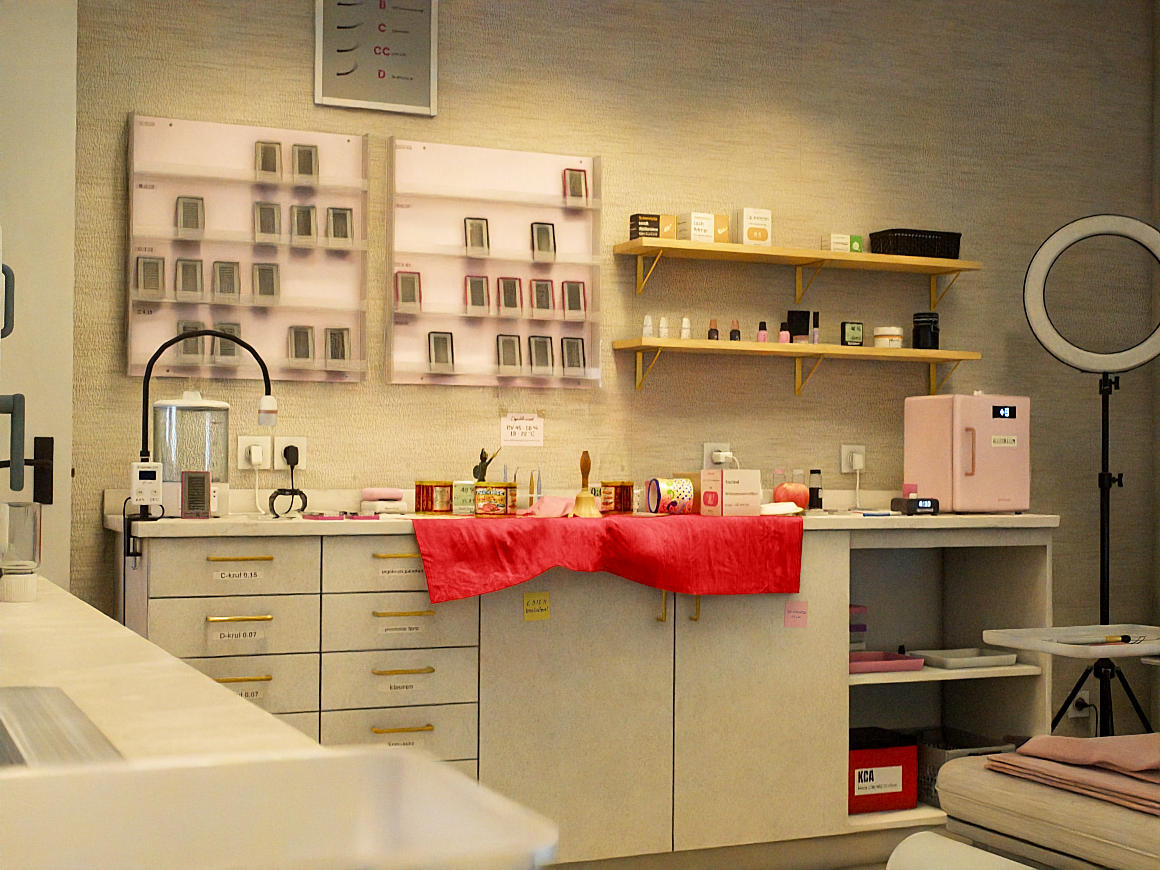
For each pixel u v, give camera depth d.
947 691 4.786
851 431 4.704
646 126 4.441
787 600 4.040
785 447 4.612
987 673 4.338
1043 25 5.009
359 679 3.586
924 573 4.794
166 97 3.910
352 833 0.485
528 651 3.753
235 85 3.979
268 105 4.012
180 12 3.926
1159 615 5.000
